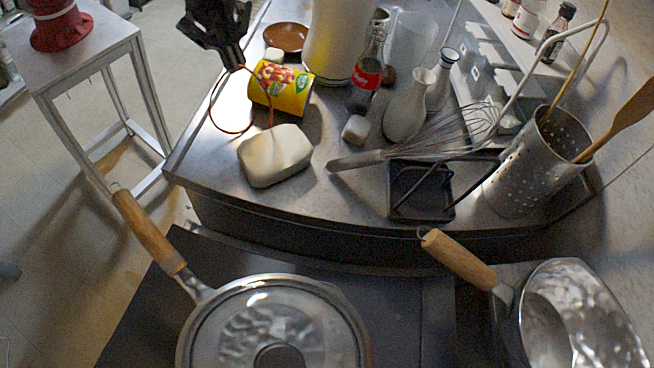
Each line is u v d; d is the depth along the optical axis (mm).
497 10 438
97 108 1354
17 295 414
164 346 162
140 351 149
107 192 715
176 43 1983
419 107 358
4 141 989
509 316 112
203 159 365
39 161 966
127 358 138
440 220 254
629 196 115
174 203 951
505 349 90
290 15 759
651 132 117
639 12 164
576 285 110
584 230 151
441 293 210
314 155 380
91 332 406
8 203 717
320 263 375
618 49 192
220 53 384
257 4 2575
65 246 658
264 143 356
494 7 449
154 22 2217
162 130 909
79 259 632
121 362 131
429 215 272
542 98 303
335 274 267
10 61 1183
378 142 398
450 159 215
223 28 404
